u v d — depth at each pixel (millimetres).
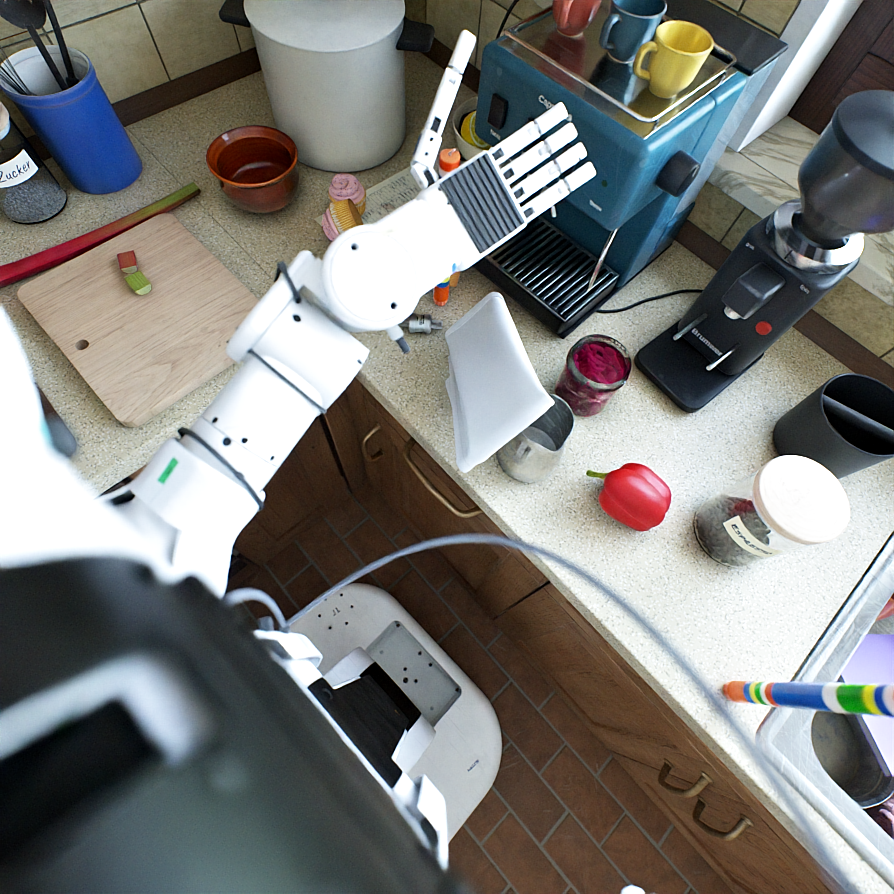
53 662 78
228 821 76
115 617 91
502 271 779
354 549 1525
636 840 1273
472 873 1223
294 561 1500
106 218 830
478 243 484
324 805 93
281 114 846
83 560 96
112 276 761
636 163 522
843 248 579
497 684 1399
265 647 132
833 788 560
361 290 412
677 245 892
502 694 1389
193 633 104
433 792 456
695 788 764
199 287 763
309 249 832
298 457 1070
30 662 76
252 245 827
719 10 621
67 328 718
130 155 842
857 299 754
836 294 771
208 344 723
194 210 850
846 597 652
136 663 90
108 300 742
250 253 820
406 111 994
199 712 94
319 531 1541
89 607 89
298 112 818
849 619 637
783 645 622
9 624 78
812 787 558
